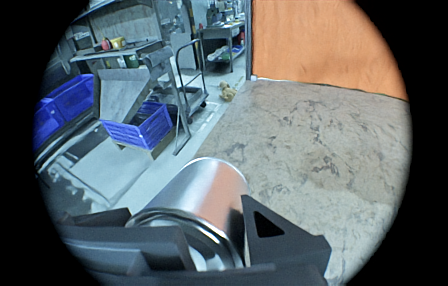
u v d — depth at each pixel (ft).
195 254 0.278
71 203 4.573
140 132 4.862
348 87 2.498
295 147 1.673
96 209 4.408
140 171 5.378
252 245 0.213
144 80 4.681
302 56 2.510
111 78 5.187
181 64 12.227
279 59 2.656
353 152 1.542
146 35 4.294
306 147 1.658
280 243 0.208
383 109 2.024
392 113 1.943
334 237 1.018
